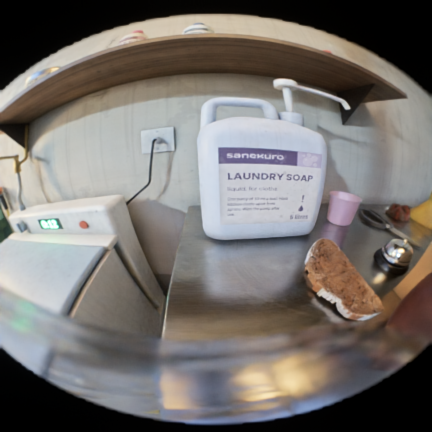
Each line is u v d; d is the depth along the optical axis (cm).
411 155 33.9
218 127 18.4
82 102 25.4
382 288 13.1
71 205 33.0
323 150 19.5
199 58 15.8
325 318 11.8
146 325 36.5
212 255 24.4
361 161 38.9
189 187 43.8
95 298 21.3
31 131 26.1
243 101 19.3
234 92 29.0
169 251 55.4
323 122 32.9
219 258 23.7
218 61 17.6
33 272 18.5
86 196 43.3
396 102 19.7
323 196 46.0
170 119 33.3
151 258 57.1
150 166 36.8
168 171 41.2
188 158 39.5
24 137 24.9
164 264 58.8
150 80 24.9
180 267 21.8
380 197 46.2
